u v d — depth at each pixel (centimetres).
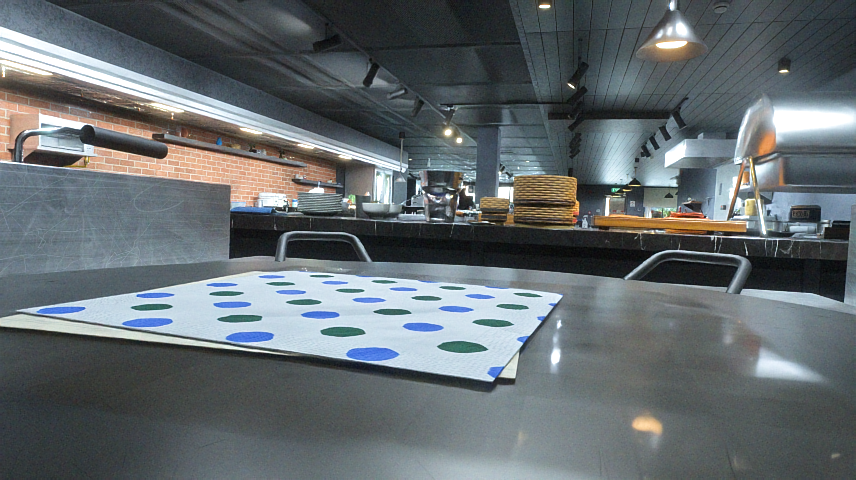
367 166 1262.0
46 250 38.8
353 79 706.5
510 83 628.3
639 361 19.5
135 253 46.8
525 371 17.7
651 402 15.1
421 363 17.0
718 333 25.2
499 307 28.1
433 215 183.4
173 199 50.9
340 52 536.3
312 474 10.2
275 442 11.6
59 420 12.2
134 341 19.4
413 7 409.0
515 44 489.6
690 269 154.3
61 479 9.7
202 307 24.7
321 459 10.9
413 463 10.9
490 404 14.4
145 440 11.4
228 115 668.1
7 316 22.6
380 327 22.1
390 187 1371.2
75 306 23.8
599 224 172.3
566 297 34.7
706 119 792.6
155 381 15.2
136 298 26.3
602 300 34.1
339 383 15.7
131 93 525.1
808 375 18.6
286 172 1018.6
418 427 12.7
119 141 67.1
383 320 23.5
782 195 675.6
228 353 18.3
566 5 394.1
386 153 1217.0
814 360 20.8
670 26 172.5
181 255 52.3
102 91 549.2
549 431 12.8
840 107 152.2
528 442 12.1
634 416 14.0
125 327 20.3
